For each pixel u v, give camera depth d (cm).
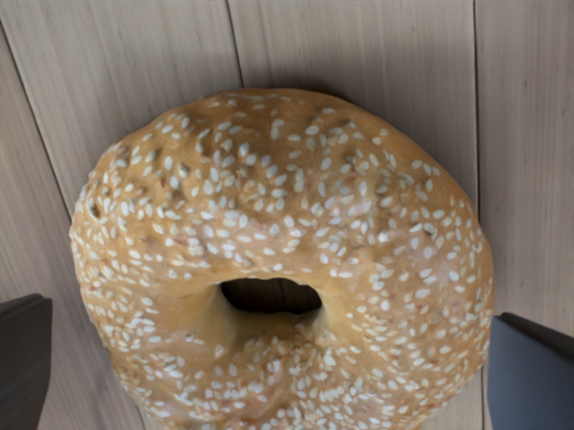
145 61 14.4
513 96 14.2
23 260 17.3
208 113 13.2
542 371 8.1
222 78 14.5
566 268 16.1
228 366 15.8
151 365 15.6
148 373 15.7
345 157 12.8
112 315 15.1
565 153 14.7
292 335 15.9
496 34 13.6
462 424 18.9
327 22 13.7
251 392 15.6
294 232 12.9
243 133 12.7
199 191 12.8
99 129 15.3
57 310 18.0
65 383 19.3
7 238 17.0
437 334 14.0
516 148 14.7
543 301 16.6
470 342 14.5
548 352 8.0
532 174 15.0
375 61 14.0
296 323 16.2
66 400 19.7
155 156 13.2
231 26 13.9
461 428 19.0
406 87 14.3
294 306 17.3
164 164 13.1
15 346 8.5
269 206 12.6
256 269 13.7
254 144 12.7
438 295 13.6
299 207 12.7
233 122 12.9
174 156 13.0
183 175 12.9
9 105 15.2
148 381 15.9
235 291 17.2
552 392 7.8
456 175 15.2
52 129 15.4
